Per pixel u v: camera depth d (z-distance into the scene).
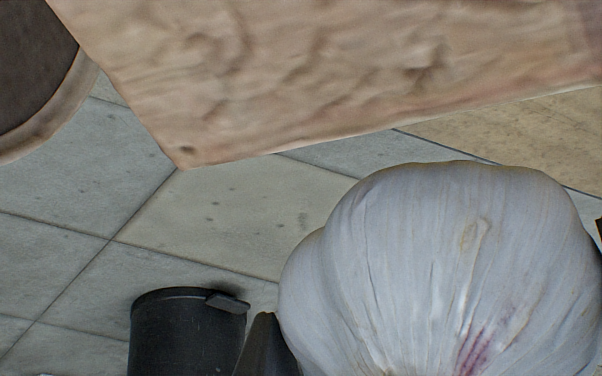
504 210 0.170
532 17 0.138
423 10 0.138
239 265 2.486
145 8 0.139
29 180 2.200
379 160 2.133
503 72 0.149
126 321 2.727
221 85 0.151
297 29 0.140
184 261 2.472
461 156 2.120
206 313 2.550
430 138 0.436
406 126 0.429
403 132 0.434
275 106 0.155
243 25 0.141
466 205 0.169
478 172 0.175
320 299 0.179
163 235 2.377
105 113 2.012
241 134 0.160
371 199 0.173
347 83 0.150
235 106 0.154
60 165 2.154
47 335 2.797
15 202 2.269
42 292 2.601
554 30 0.141
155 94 0.152
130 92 0.152
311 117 0.157
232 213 2.300
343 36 0.141
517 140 0.437
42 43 0.222
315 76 0.149
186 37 0.143
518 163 0.450
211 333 2.532
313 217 2.311
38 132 0.213
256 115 0.156
